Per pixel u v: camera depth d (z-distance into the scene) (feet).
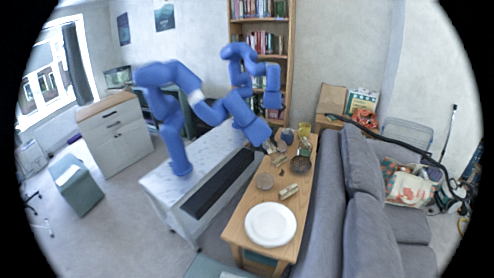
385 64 4.230
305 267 1.476
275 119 6.130
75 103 8.012
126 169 5.938
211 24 5.740
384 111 4.247
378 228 1.363
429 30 2.395
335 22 4.256
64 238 2.970
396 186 2.670
